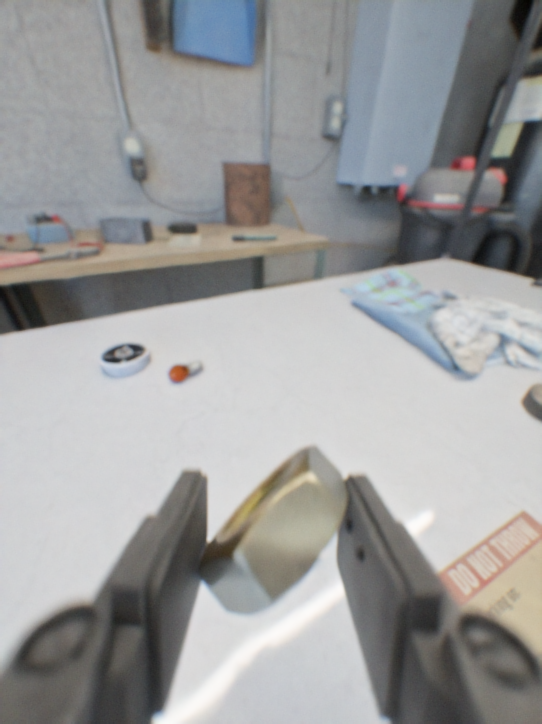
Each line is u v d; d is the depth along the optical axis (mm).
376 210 1369
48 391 320
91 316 981
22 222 777
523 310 499
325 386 341
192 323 474
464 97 1293
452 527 205
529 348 396
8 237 628
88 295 945
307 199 1161
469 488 232
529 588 175
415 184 1001
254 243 685
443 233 959
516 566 184
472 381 356
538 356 402
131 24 695
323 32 899
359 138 1029
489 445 270
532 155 994
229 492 224
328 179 1163
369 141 997
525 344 396
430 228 964
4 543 189
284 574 57
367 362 387
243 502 92
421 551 64
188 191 937
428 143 1128
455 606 51
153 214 920
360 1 896
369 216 1366
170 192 913
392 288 624
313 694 137
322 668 145
